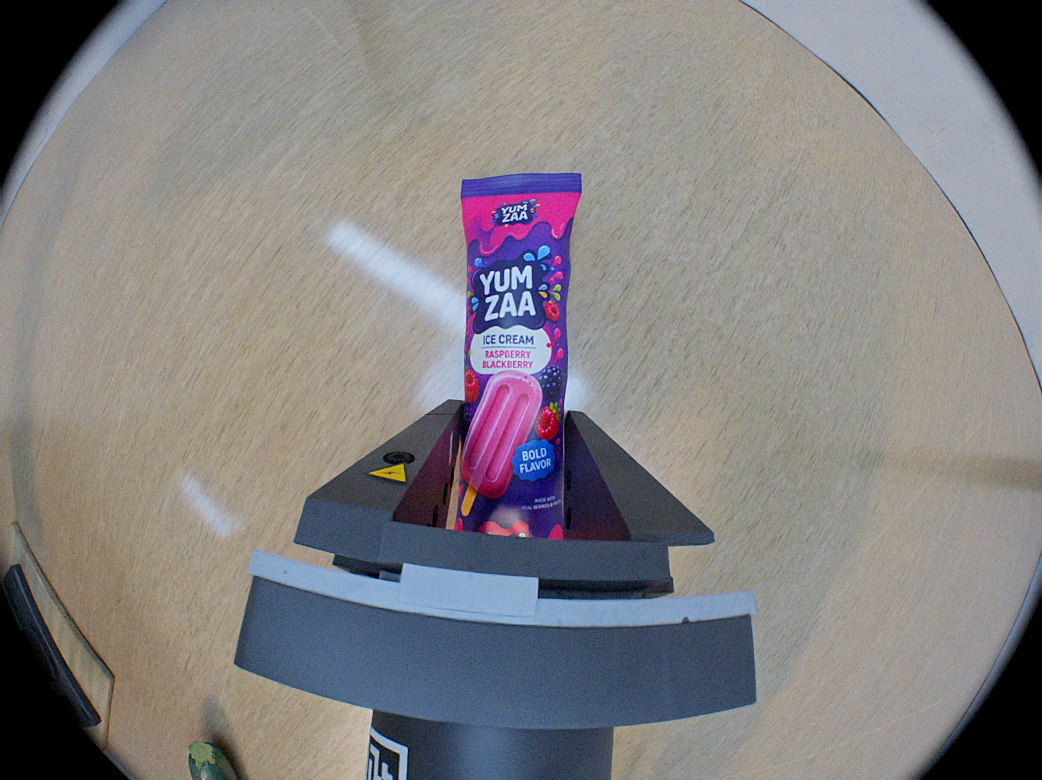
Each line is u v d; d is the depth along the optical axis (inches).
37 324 6.39
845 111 8.07
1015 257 6.74
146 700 5.82
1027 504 7.71
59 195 6.69
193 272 6.83
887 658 6.94
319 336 6.89
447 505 5.33
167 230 6.86
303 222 7.02
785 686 6.78
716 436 7.10
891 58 6.13
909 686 6.90
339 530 2.43
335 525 2.45
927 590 7.14
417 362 6.94
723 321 7.26
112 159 6.89
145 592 6.20
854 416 7.30
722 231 7.40
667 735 6.60
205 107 7.12
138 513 6.37
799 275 7.44
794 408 7.22
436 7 7.59
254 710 6.16
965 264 8.04
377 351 6.92
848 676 6.86
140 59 7.19
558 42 7.61
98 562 6.12
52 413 6.29
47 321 6.44
